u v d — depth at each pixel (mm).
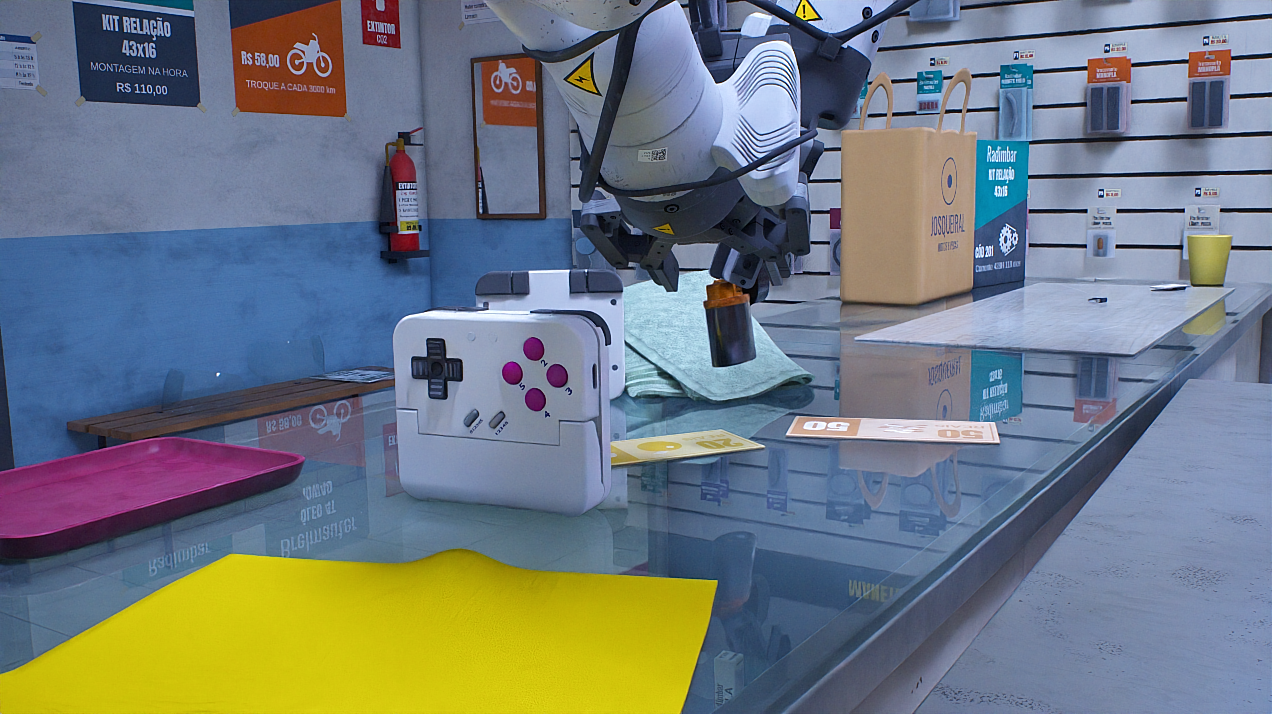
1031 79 3311
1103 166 3275
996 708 434
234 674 439
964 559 595
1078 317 1509
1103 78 3150
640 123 551
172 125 3753
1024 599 546
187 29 3774
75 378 3536
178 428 3430
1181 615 523
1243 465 791
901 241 1712
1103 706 434
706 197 619
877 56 3595
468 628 481
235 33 3928
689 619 483
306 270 4252
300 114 4180
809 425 872
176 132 3767
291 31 4122
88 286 3551
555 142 4347
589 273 972
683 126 567
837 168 3718
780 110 588
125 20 3592
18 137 3342
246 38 3966
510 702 411
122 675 439
